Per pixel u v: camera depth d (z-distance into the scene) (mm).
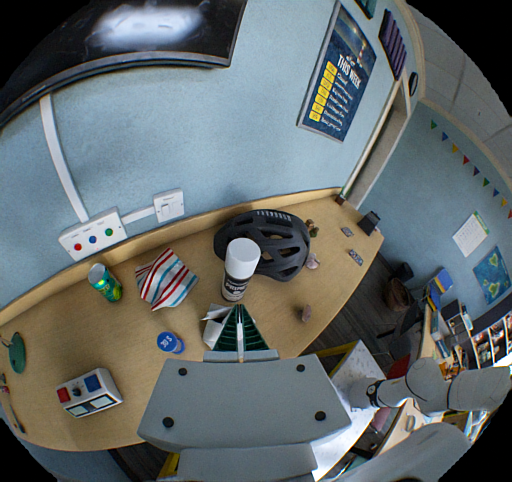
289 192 766
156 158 304
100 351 246
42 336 163
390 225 1889
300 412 52
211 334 317
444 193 912
